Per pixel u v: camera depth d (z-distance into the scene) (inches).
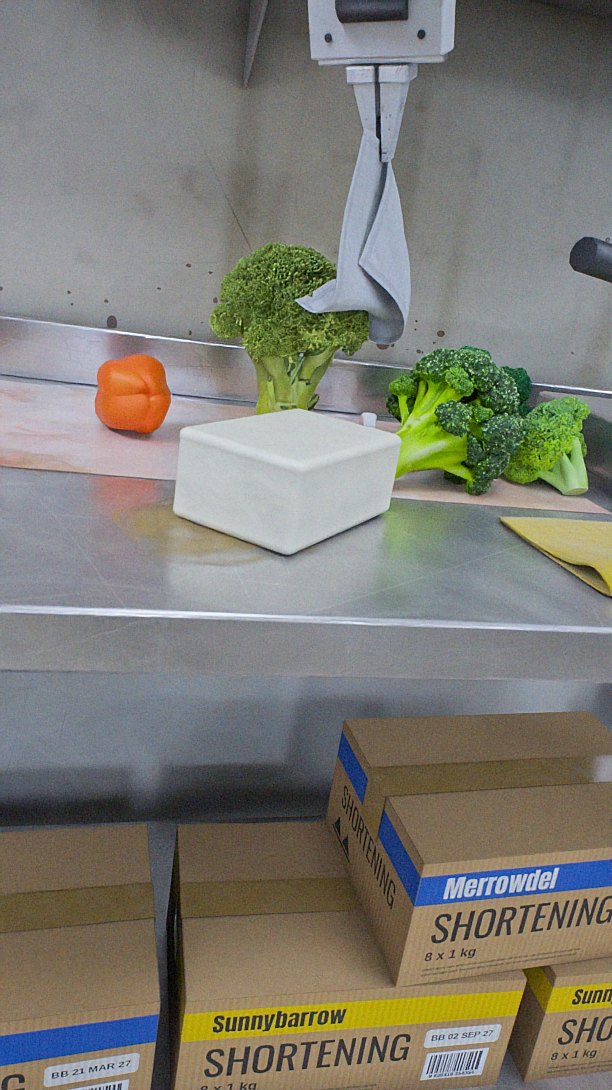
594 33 38.42
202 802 50.12
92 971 30.83
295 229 38.70
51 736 46.09
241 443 20.76
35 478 23.85
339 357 40.94
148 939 32.52
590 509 29.99
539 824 33.22
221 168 37.04
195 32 34.92
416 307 41.38
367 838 35.19
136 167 36.29
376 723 38.57
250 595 18.18
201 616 17.00
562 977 33.97
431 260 40.66
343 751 38.41
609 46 38.78
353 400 41.52
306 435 22.75
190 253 38.09
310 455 20.64
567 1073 36.46
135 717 46.82
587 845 32.46
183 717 47.53
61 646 16.54
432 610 18.92
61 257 36.98
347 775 37.78
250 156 37.12
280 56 35.93
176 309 38.88
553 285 42.54
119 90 35.09
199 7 34.63
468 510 27.59
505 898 31.90
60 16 33.72
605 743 40.06
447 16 23.48
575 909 33.35
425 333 41.99
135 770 48.17
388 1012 32.56
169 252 37.87
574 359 44.37
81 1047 29.87
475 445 27.73
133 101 35.35
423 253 40.44
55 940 31.88
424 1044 33.67
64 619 16.33
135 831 38.09
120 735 47.05
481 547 23.96
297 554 21.10
